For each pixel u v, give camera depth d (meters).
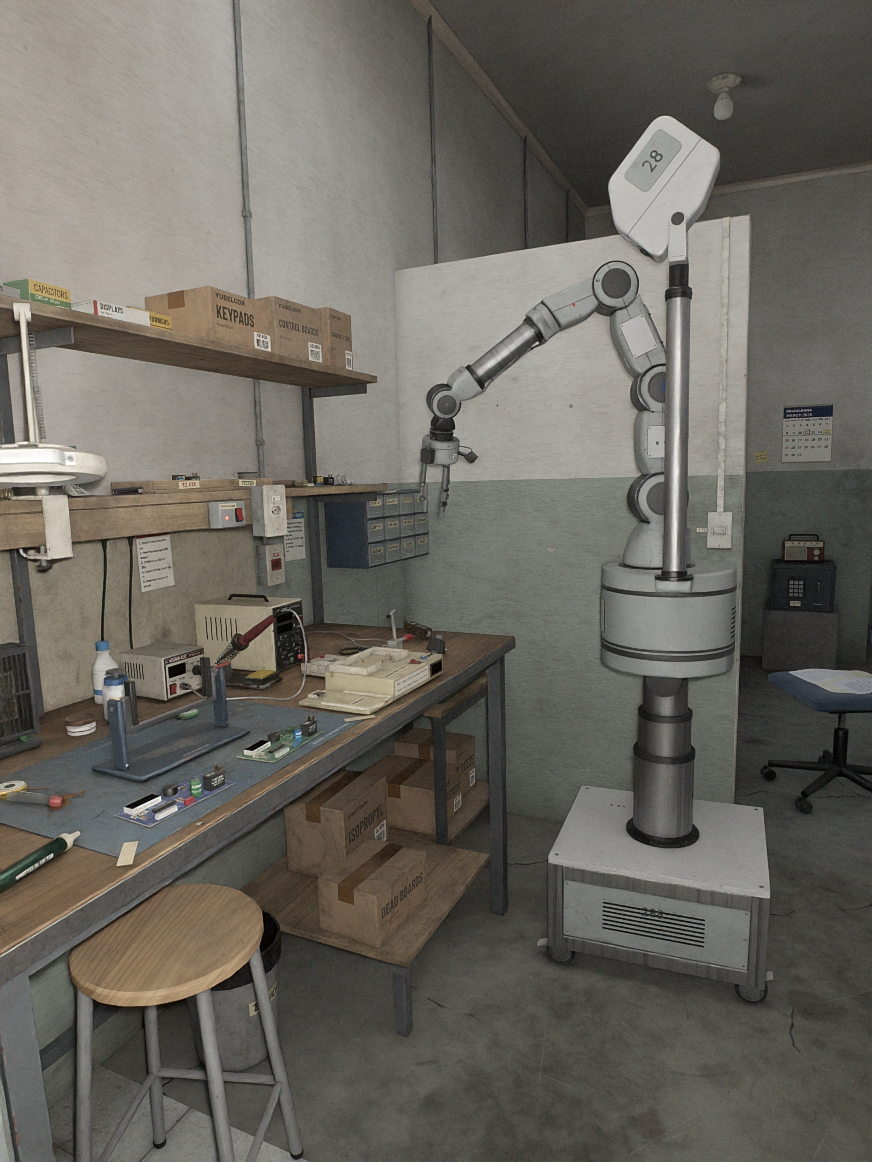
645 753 1.968
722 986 1.865
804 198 4.655
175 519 1.447
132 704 1.160
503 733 2.140
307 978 1.947
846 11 2.953
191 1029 1.768
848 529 4.824
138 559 1.702
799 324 4.774
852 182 4.529
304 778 1.185
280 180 2.134
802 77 3.472
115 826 0.984
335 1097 1.559
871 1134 1.419
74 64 1.502
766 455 4.973
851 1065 1.593
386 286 2.720
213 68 1.867
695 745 2.542
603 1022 1.756
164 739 1.287
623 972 1.934
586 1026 1.745
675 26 3.054
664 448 1.846
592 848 1.958
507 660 2.801
